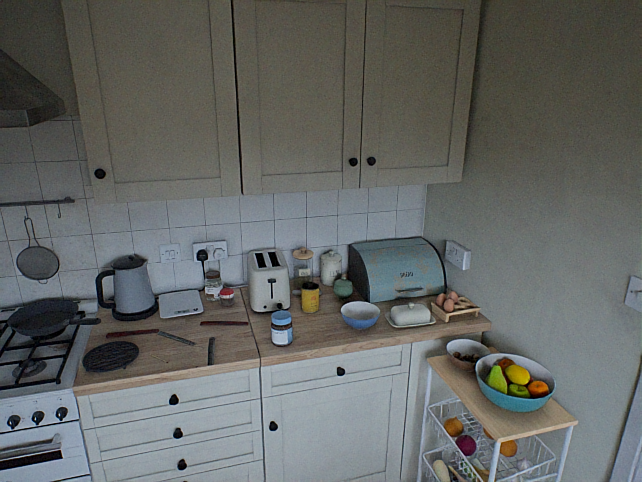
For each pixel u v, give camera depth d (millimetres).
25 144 1740
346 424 1873
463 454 1636
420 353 1846
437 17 1694
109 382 1495
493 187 1789
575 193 1412
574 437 1505
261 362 1630
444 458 2093
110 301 2012
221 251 2041
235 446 1755
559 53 1422
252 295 1898
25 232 1841
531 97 1552
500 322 1823
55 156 1781
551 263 1533
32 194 1803
